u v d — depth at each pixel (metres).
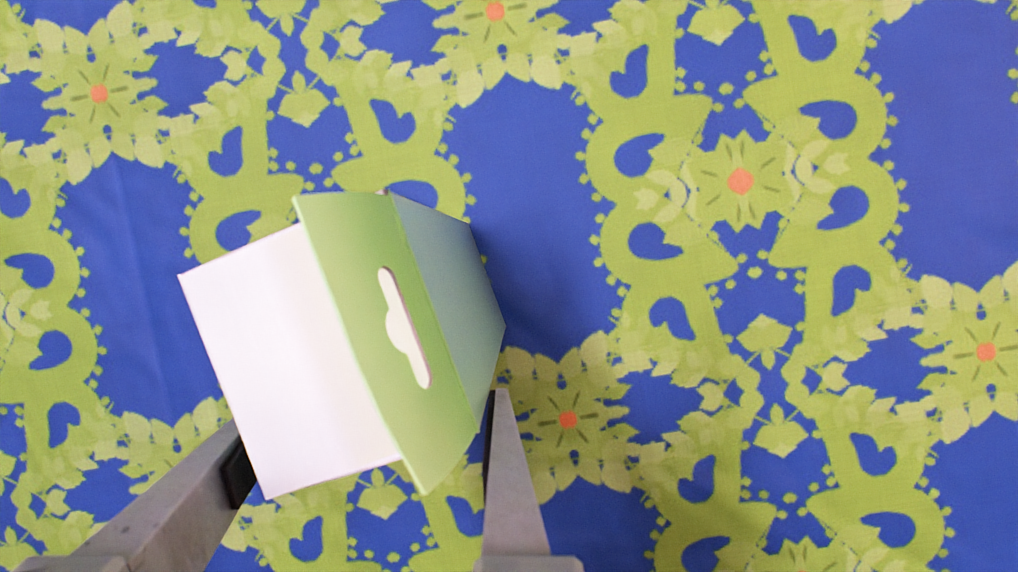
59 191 0.286
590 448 0.281
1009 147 0.262
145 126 0.281
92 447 0.294
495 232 0.276
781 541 0.280
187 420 0.291
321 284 0.124
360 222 0.104
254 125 0.279
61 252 0.288
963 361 0.270
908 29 0.261
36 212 0.287
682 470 0.280
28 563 0.094
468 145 0.274
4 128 0.285
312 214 0.094
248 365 0.127
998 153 0.262
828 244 0.269
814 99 0.265
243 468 0.133
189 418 0.291
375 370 0.096
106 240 0.286
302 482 0.128
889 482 0.275
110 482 0.295
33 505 0.298
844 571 0.279
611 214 0.273
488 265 0.278
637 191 0.272
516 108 0.272
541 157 0.273
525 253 0.276
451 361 0.124
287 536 0.292
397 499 0.288
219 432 0.136
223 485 0.128
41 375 0.293
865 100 0.264
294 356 0.126
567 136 0.272
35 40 0.281
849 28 0.262
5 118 0.285
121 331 0.289
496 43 0.270
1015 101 0.260
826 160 0.266
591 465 0.282
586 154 0.272
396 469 0.287
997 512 0.274
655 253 0.273
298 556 0.293
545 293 0.277
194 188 0.282
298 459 0.128
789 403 0.275
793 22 0.263
